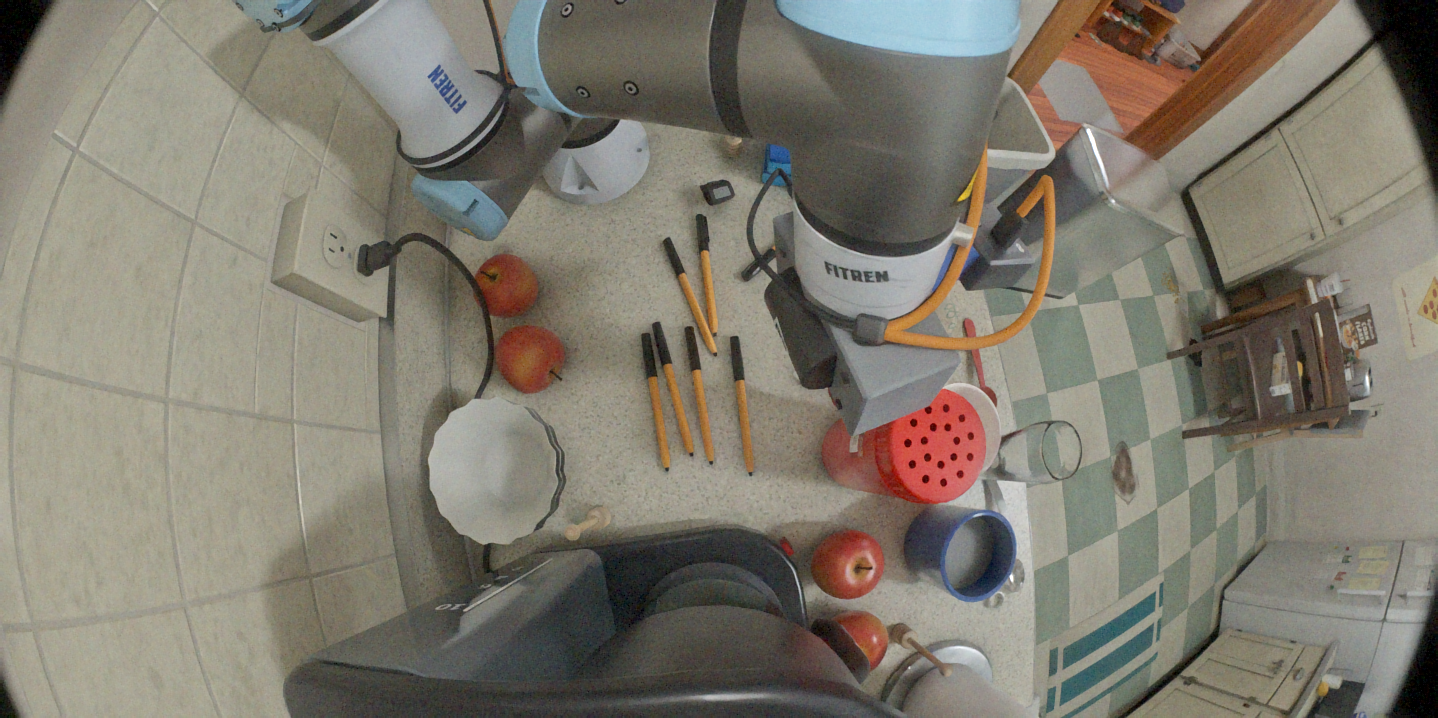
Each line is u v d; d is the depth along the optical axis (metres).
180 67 0.098
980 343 0.170
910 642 0.382
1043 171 1.040
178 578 0.116
